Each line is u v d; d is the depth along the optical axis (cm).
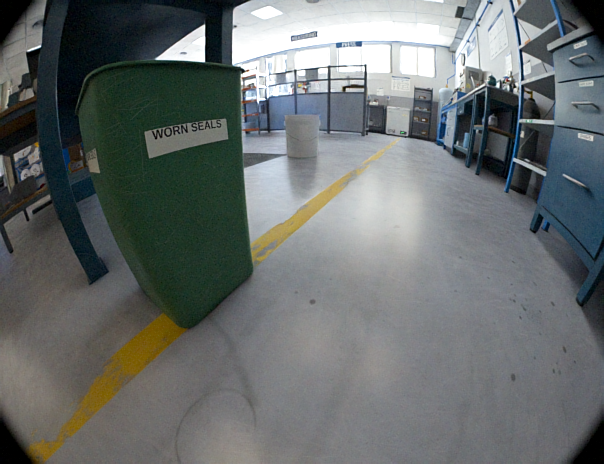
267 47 556.8
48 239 57.2
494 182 134.1
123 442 11.4
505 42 98.9
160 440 14.1
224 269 36.2
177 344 28.5
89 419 11.5
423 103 495.7
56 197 26.1
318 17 345.8
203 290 32.4
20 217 106.6
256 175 119.1
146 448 12.2
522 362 18.9
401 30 353.3
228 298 38.7
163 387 21.4
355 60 524.9
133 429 13.9
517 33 45.1
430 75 443.3
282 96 462.3
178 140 21.7
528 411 10.8
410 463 12.6
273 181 106.8
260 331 32.4
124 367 22.1
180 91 19.3
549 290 30.3
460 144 230.0
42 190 64.0
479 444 11.1
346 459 14.8
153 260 23.2
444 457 11.7
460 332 28.7
